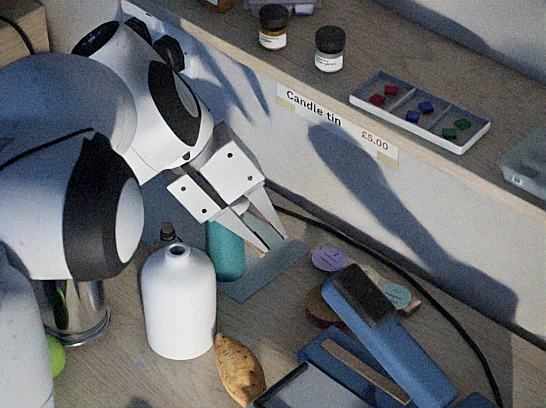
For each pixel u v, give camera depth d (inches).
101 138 45.97
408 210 75.66
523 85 64.36
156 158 59.80
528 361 72.13
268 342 73.02
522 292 72.78
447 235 74.53
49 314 71.33
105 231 43.88
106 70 50.54
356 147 75.95
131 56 60.82
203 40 67.91
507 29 64.42
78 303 70.76
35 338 43.79
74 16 88.15
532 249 70.65
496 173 59.83
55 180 44.15
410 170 73.91
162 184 82.01
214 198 67.00
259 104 79.85
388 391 68.14
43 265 44.62
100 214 43.75
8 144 45.58
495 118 62.58
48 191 43.99
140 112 59.09
